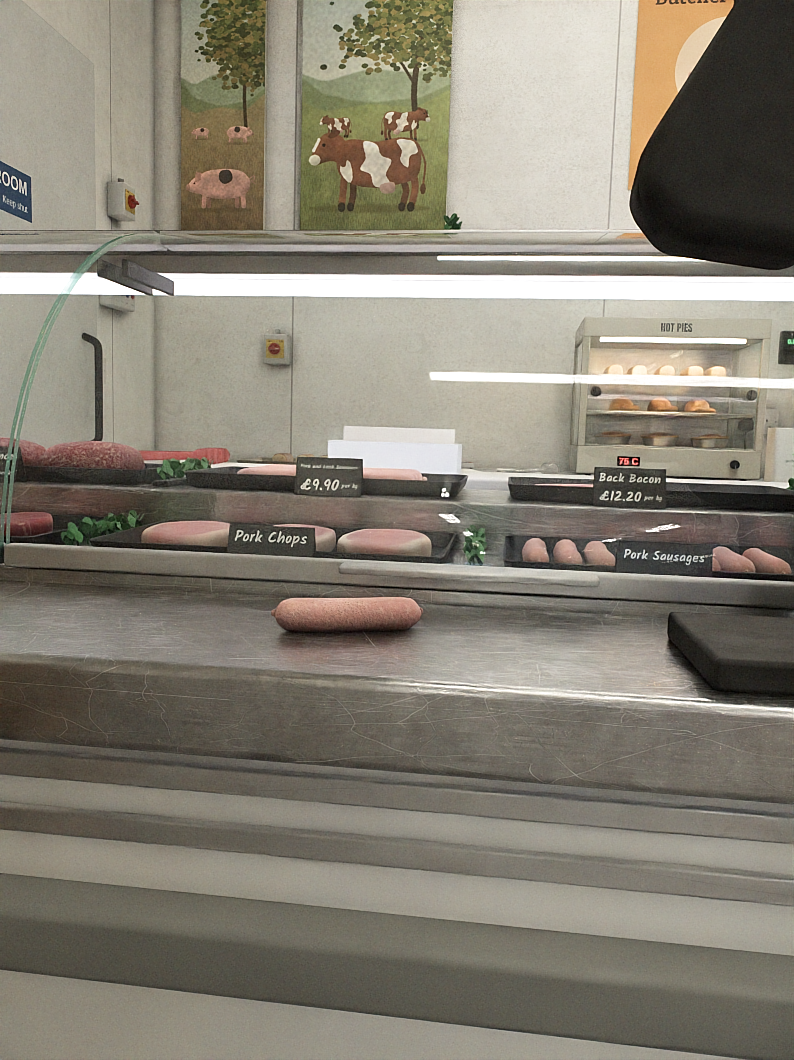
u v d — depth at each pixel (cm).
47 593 73.7
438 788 54.5
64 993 60.5
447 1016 53.8
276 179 316.2
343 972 54.4
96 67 275.8
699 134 50.5
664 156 51.1
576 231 102.7
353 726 51.8
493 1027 53.5
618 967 52.7
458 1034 56.8
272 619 66.4
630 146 297.9
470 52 302.2
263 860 57.3
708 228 51.3
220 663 53.7
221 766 56.7
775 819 51.8
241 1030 58.9
